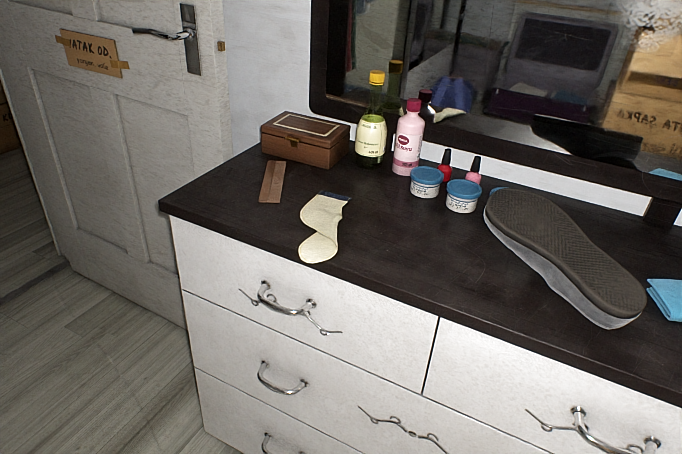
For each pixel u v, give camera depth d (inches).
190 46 42.90
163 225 59.08
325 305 33.19
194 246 36.90
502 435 31.23
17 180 98.60
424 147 44.32
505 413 30.20
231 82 51.02
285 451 45.36
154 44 45.22
